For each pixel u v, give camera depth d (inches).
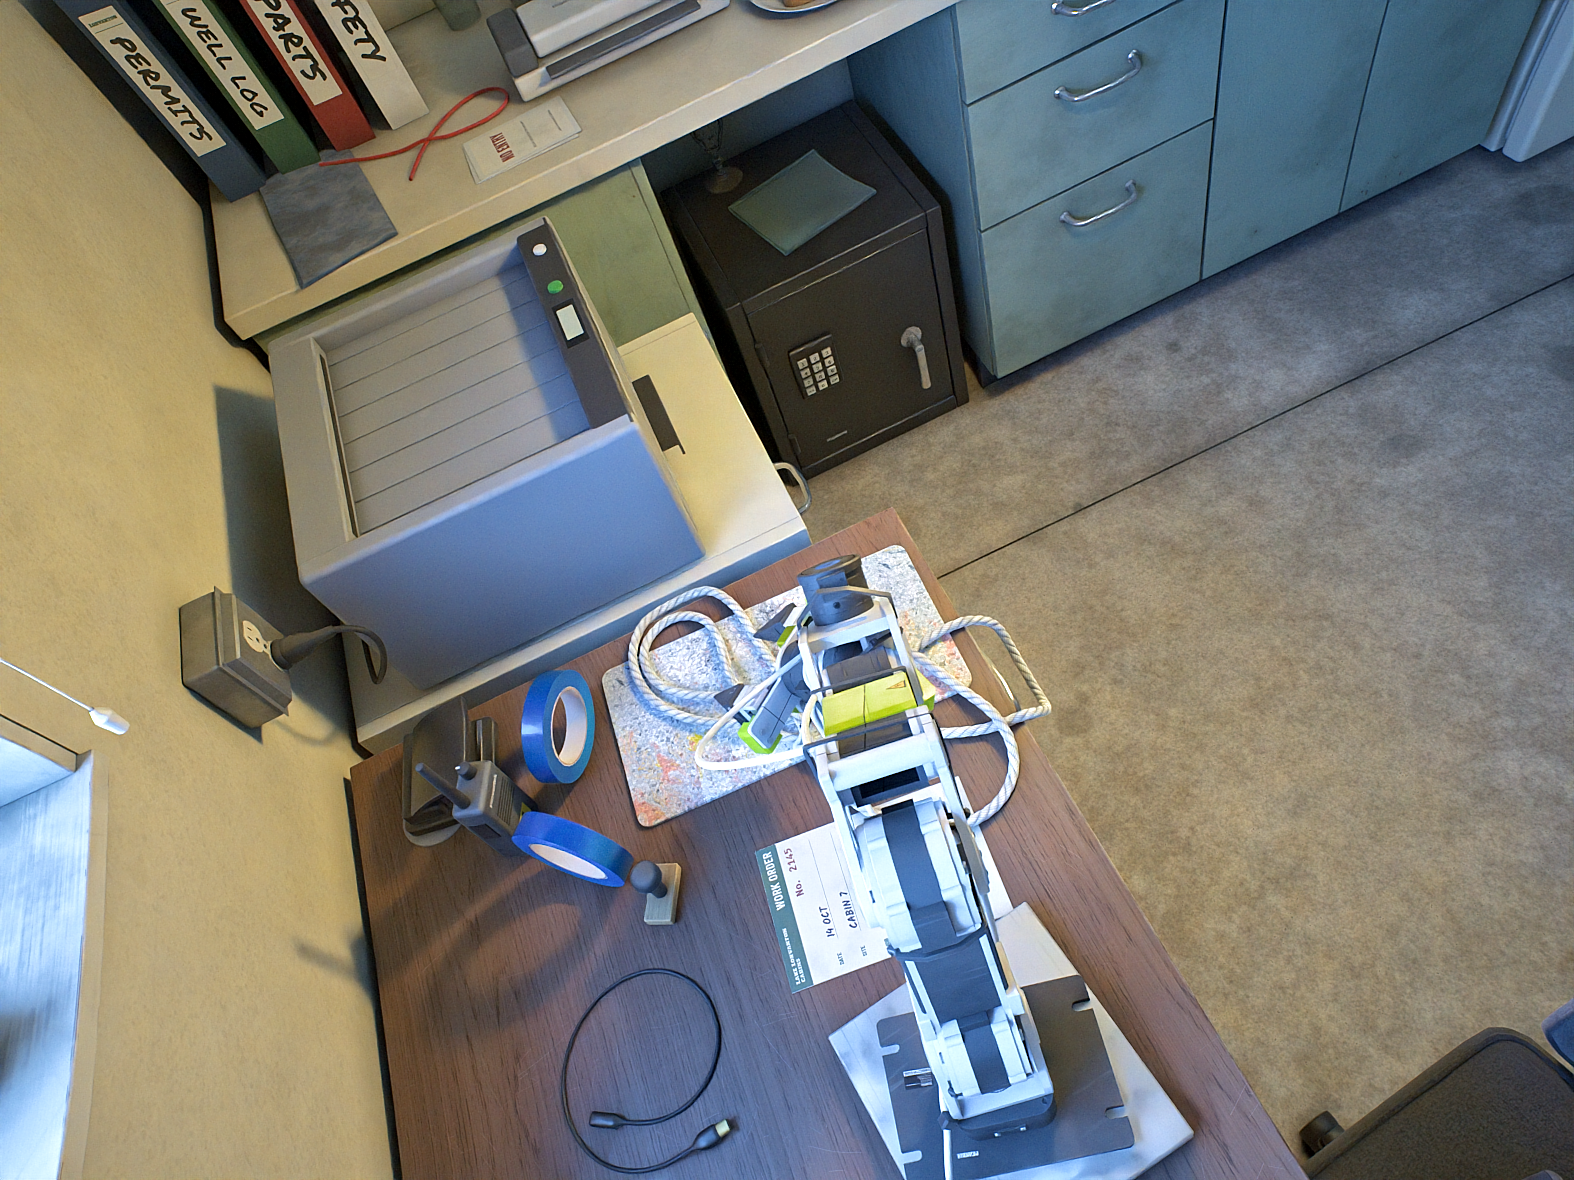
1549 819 63.84
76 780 33.45
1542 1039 58.53
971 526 84.54
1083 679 75.25
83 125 57.40
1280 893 64.91
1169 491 81.87
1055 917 38.73
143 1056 31.16
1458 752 66.88
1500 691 68.26
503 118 64.50
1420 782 66.45
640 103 61.80
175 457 49.04
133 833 34.76
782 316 77.68
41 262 46.35
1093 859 39.50
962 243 80.24
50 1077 28.28
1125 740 72.18
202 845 37.81
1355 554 75.48
